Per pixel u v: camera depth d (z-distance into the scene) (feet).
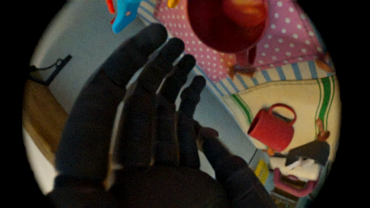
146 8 0.624
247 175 0.195
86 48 0.801
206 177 0.199
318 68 0.247
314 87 0.322
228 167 0.234
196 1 0.254
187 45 0.765
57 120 0.515
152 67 0.264
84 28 0.762
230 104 1.038
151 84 0.260
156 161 0.217
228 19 0.414
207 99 1.352
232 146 1.508
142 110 0.216
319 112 0.363
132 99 0.219
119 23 0.437
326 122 0.336
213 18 0.367
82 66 0.795
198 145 0.392
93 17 0.792
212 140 0.337
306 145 0.574
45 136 0.317
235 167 0.225
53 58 0.621
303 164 0.542
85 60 0.806
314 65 0.259
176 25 0.650
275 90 0.561
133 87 0.241
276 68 0.456
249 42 0.273
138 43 0.168
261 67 0.523
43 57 0.542
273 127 0.607
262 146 1.230
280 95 0.556
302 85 0.384
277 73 0.473
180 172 0.179
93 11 0.777
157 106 0.315
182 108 0.396
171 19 0.624
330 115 0.289
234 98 0.928
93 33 0.819
